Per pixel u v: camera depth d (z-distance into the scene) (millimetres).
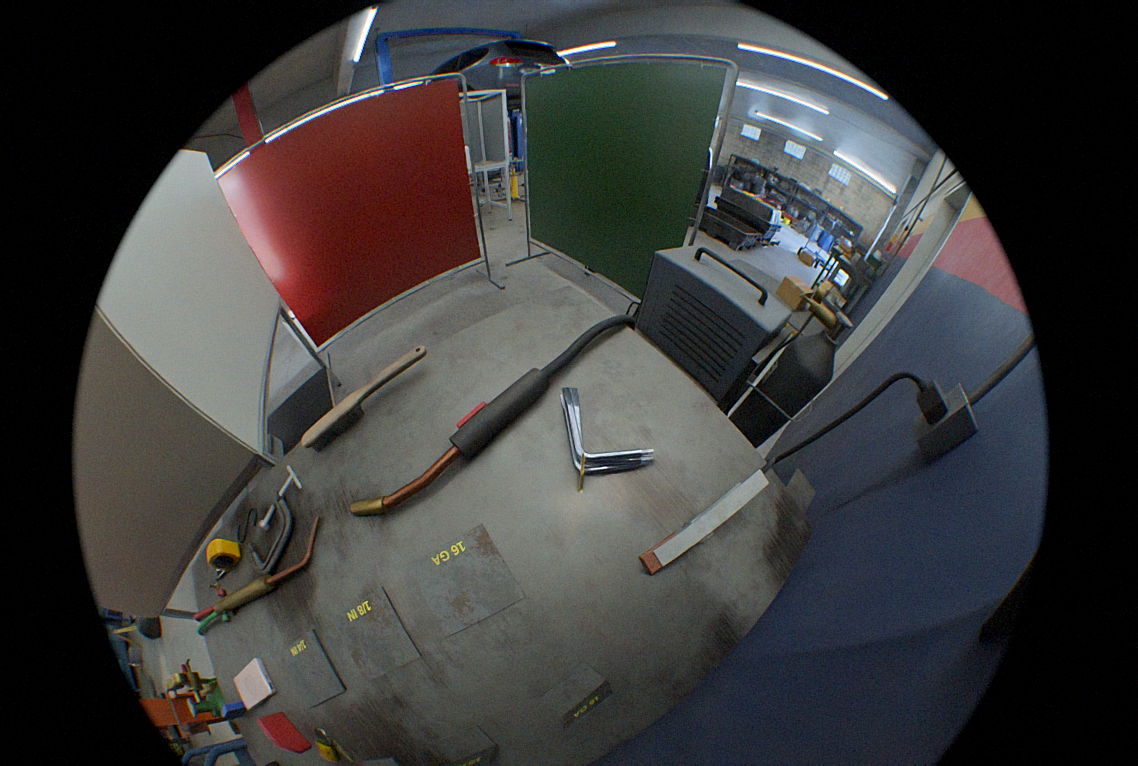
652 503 340
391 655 244
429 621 272
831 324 444
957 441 97
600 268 1621
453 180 1112
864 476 324
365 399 402
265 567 252
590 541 321
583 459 327
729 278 668
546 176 1294
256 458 437
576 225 1483
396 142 672
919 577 95
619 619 282
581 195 1250
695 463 364
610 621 281
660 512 336
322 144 403
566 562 310
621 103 561
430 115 616
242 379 426
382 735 187
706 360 829
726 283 648
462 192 1226
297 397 1239
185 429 212
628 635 273
